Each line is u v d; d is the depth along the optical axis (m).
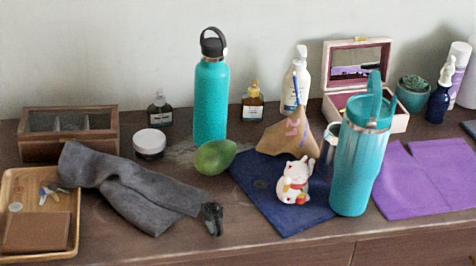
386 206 1.265
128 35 1.385
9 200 1.209
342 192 1.202
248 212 1.232
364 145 1.117
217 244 1.160
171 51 1.432
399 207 1.264
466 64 1.498
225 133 1.376
